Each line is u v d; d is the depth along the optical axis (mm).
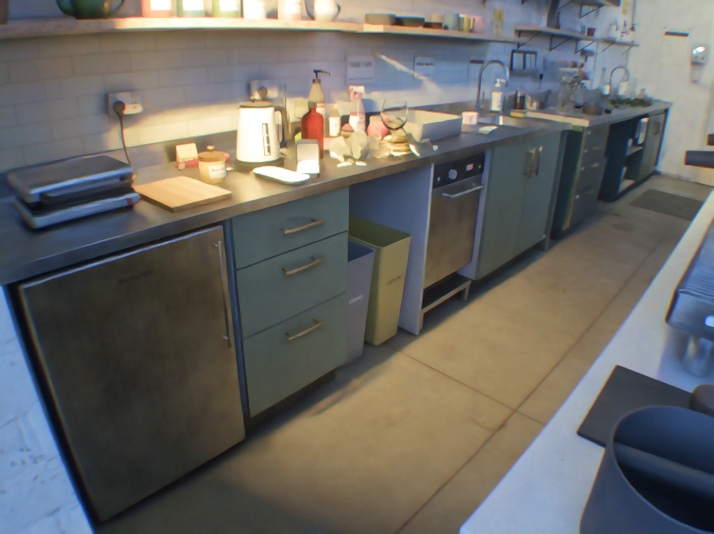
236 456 1649
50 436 422
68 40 1398
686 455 404
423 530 1386
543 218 3127
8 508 406
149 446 1374
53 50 1376
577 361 2166
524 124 3033
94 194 1133
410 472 1596
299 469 1604
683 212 4241
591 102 4414
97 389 1199
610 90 5147
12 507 409
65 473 444
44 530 441
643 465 357
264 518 1420
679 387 588
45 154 1459
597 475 383
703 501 394
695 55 4903
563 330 2410
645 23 5215
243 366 1576
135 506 1432
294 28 1684
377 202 2305
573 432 524
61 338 1092
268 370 1652
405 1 2445
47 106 1418
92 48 1460
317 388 1987
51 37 1359
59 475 439
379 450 1688
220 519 1409
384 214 2296
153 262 1217
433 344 2301
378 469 1608
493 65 3262
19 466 406
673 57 5116
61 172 1189
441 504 1473
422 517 1429
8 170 1397
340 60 2244
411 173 2114
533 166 2761
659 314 763
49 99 1415
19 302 1056
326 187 1561
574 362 2159
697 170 5293
